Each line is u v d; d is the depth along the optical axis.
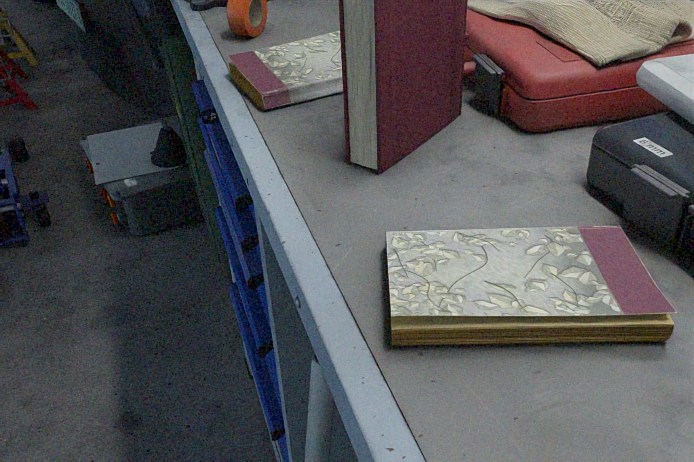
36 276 2.003
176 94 1.699
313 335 0.482
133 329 1.799
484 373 0.420
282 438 1.222
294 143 0.678
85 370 1.686
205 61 0.868
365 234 0.546
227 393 1.605
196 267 2.004
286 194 0.600
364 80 0.580
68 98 3.045
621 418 0.389
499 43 0.706
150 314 1.844
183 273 1.984
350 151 0.631
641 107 0.677
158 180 2.061
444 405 0.402
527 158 0.633
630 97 0.667
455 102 0.692
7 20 3.307
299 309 0.520
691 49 0.668
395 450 0.378
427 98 0.643
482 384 0.413
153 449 1.486
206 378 1.646
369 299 0.481
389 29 0.558
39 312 1.872
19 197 2.189
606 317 0.427
